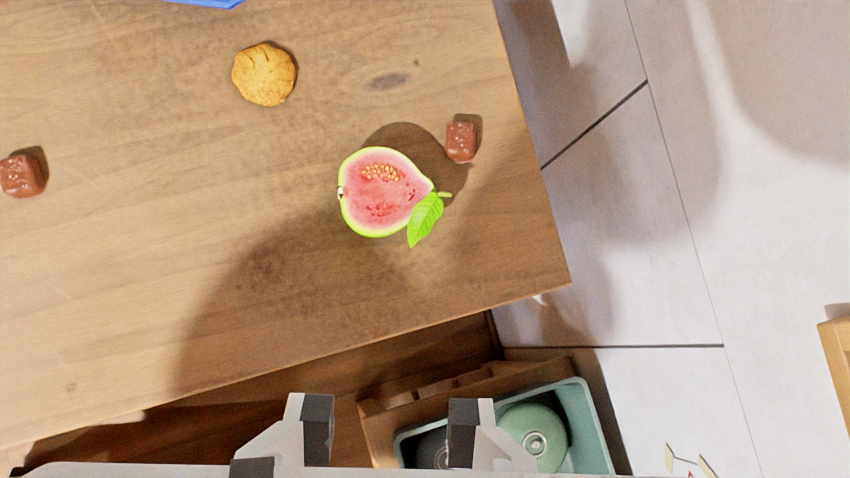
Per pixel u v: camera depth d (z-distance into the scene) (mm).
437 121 790
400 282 775
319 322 760
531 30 1019
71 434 1563
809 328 623
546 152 1086
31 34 735
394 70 786
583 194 997
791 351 655
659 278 854
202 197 750
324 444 268
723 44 631
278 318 755
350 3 783
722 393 789
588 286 1069
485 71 800
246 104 762
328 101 774
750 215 658
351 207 732
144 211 741
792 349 653
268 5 770
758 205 644
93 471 224
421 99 788
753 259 672
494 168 796
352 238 770
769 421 719
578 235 1053
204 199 750
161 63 752
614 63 820
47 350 722
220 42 761
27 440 715
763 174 626
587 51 875
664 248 823
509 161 799
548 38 972
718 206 702
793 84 563
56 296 725
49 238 727
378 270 772
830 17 512
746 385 740
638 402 1011
